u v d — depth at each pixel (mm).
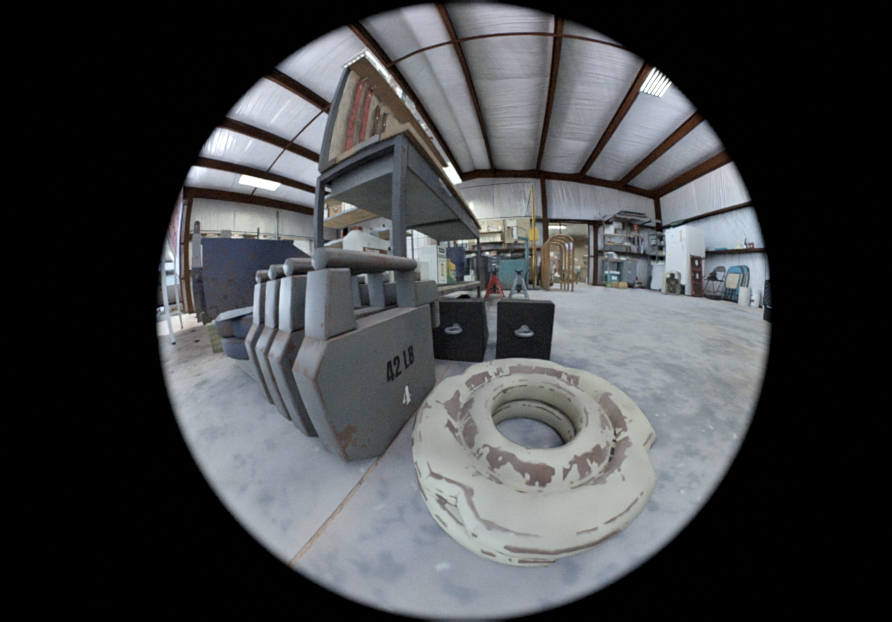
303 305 186
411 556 89
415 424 199
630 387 325
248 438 165
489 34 928
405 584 59
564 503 91
